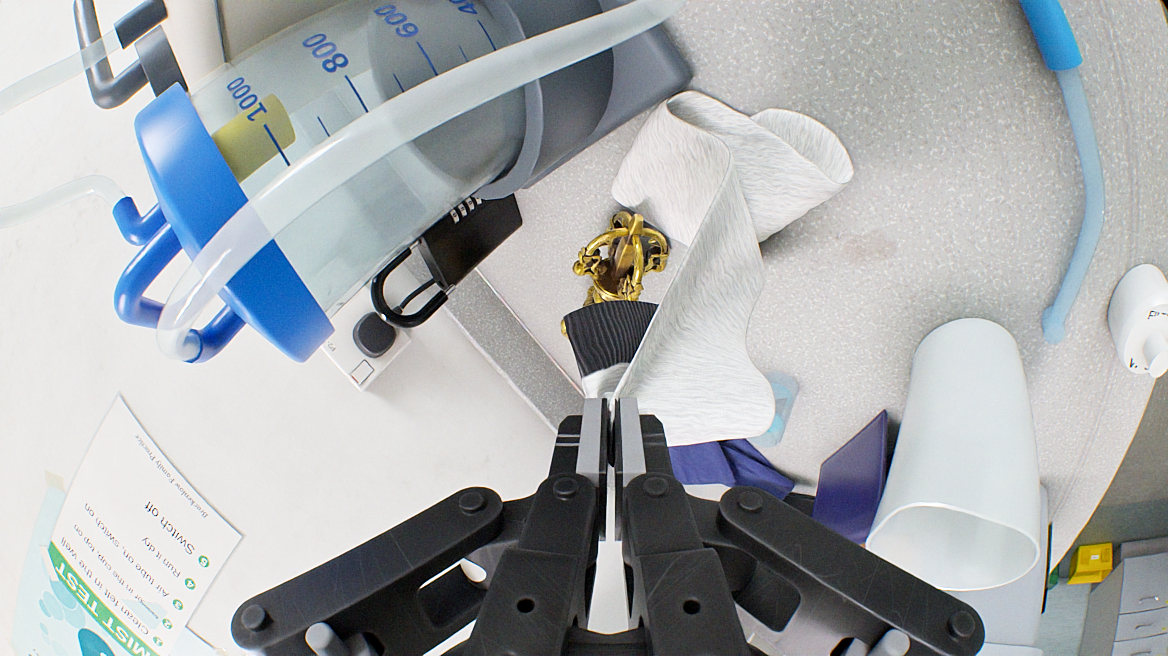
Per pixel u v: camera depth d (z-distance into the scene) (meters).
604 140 0.212
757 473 0.343
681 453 0.390
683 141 0.170
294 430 0.322
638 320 0.143
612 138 0.208
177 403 0.247
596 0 0.129
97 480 0.165
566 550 0.059
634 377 0.125
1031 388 0.109
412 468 0.389
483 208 0.278
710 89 0.152
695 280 0.148
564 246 0.309
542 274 0.359
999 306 0.110
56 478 0.121
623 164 0.204
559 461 0.091
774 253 0.194
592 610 0.499
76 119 0.133
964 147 0.088
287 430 0.318
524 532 0.063
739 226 0.161
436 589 0.069
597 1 0.129
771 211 0.167
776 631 0.053
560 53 0.123
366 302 0.348
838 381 0.220
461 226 0.267
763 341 0.244
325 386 0.346
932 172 0.106
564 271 0.334
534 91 0.126
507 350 0.448
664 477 0.075
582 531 0.063
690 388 0.129
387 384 0.384
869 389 0.205
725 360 0.148
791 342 0.228
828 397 0.235
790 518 0.059
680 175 0.191
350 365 0.335
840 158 0.132
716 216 0.142
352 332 0.338
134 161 0.209
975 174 0.090
